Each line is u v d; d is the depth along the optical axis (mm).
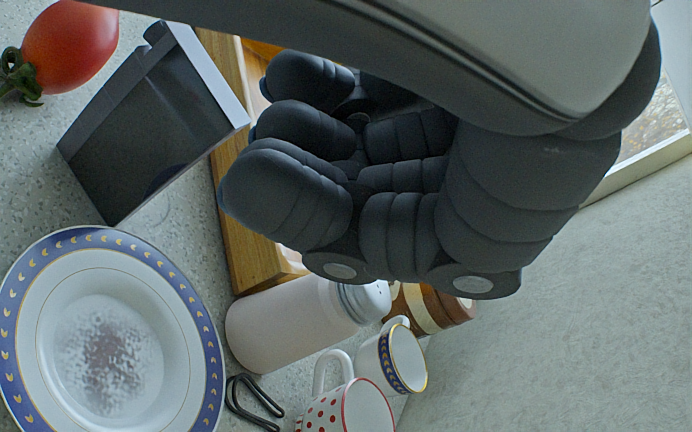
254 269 302
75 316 197
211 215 331
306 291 263
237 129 204
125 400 200
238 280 309
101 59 227
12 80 198
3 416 146
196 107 197
